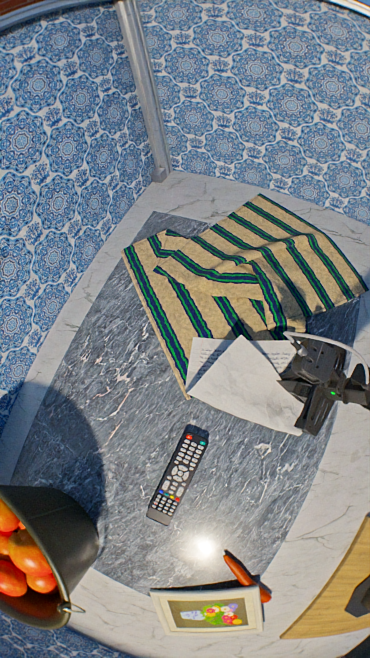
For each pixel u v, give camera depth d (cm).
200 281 56.6
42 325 56.6
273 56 30.6
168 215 68.7
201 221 66.5
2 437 50.6
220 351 52.0
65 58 25.2
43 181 40.6
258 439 45.8
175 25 27.8
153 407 50.2
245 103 46.2
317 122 42.6
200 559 37.5
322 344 30.1
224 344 52.2
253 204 67.1
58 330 59.4
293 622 26.4
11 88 21.4
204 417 48.5
